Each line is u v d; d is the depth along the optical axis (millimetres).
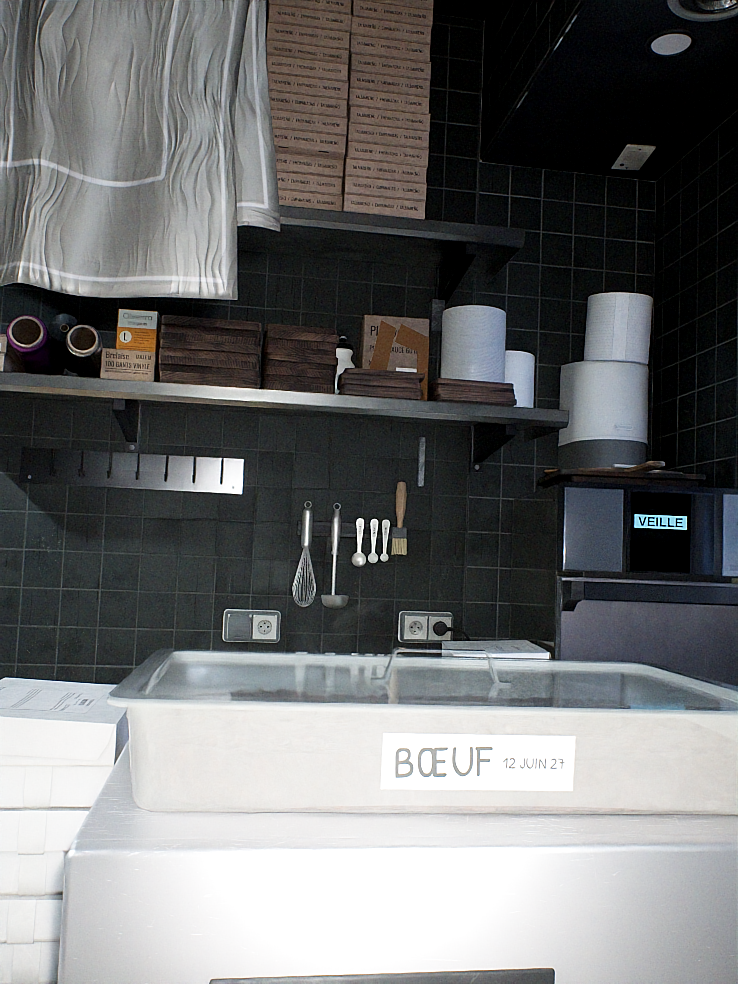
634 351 2441
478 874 578
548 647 1995
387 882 569
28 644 2378
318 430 2541
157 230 532
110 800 653
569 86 2232
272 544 2498
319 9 2238
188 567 2457
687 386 2498
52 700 972
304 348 2177
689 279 2518
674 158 2599
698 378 2440
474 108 2682
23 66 534
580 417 2499
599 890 590
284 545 2503
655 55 2072
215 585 2466
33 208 523
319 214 2214
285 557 2501
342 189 2288
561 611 1897
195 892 550
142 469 2452
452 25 2690
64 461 2421
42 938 850
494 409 2251
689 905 599
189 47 551
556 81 2212
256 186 601
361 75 2259
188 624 2447
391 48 2270
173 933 546
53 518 2410
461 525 2587
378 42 2266
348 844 574
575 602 1867
